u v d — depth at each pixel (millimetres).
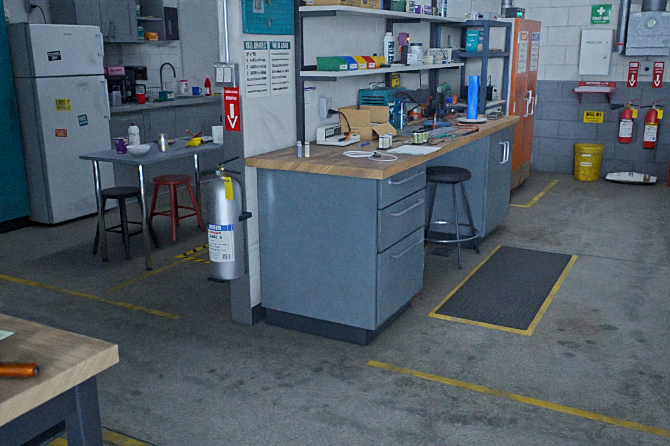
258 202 3347
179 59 7404
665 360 3109
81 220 5655
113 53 6567
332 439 2490
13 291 4019
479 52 5263
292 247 3313
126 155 4357
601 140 7348
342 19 3992
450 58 5019
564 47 7307
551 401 2752
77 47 5389
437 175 4342
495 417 2634
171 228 5395
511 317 3571
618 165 7326
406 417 2635
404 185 3271
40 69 5113
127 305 3788
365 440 2483
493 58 5938
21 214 5350
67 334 1263
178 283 4138
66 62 5313
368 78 4403
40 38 5082
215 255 3261
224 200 3180
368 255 3116
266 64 3341
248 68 3212
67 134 5401
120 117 5990
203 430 2553
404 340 3323
